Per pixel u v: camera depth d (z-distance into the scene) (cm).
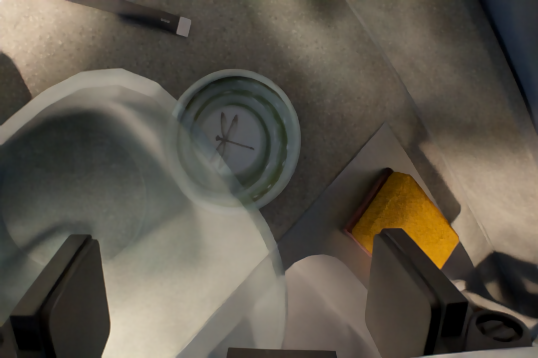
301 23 31.7
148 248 29.5
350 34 33.7
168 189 29.4
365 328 56.3
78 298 9.3
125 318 29.5
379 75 35.6
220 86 28.4
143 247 29.3
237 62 30.1
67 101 25.7
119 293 29.1
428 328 8.3
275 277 34.1
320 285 54.3
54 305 7.9
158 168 28.9
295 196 33.9
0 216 24.9
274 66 31.3
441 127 37.1
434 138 39.2
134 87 27.3
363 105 35.3
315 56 32.6
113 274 28.7
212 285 32.0
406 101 37.3
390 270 10.5
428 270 9.3
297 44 31.8
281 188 30.5
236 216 32.0
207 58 29.1
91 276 10.4
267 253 33.6
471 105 31.9
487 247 46.0
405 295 9.5
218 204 29.1
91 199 27.3
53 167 25.9
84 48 25.6
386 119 36.6
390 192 34.7
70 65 25.4
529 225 37.6
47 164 25.7
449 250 38.0
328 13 32.5
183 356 31.7
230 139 29.9
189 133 28.5
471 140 35.2
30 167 25.3
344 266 37.6
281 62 31.5
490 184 37.8
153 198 29.1
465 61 28.9
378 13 31.8
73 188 26.7
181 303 31.2
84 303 9.7
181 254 30.6
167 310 30.8
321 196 34.7
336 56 33.5
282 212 33.6
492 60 27.2
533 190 33.6
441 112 35.5
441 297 8.2
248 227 32.6
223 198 29.7
